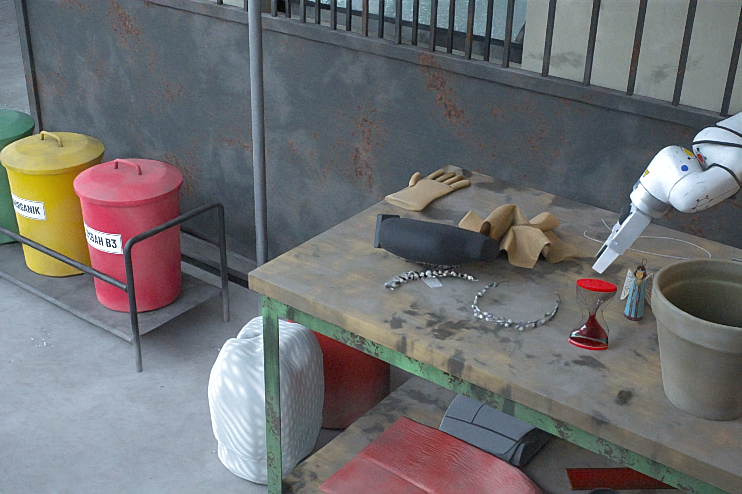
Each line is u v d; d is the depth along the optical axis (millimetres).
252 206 3483
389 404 2685
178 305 3279
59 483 2665
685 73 2434
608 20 2506
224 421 2532
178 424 2907
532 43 2660
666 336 1628
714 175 1638
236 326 3403
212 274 3732
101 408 2968
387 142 3001
